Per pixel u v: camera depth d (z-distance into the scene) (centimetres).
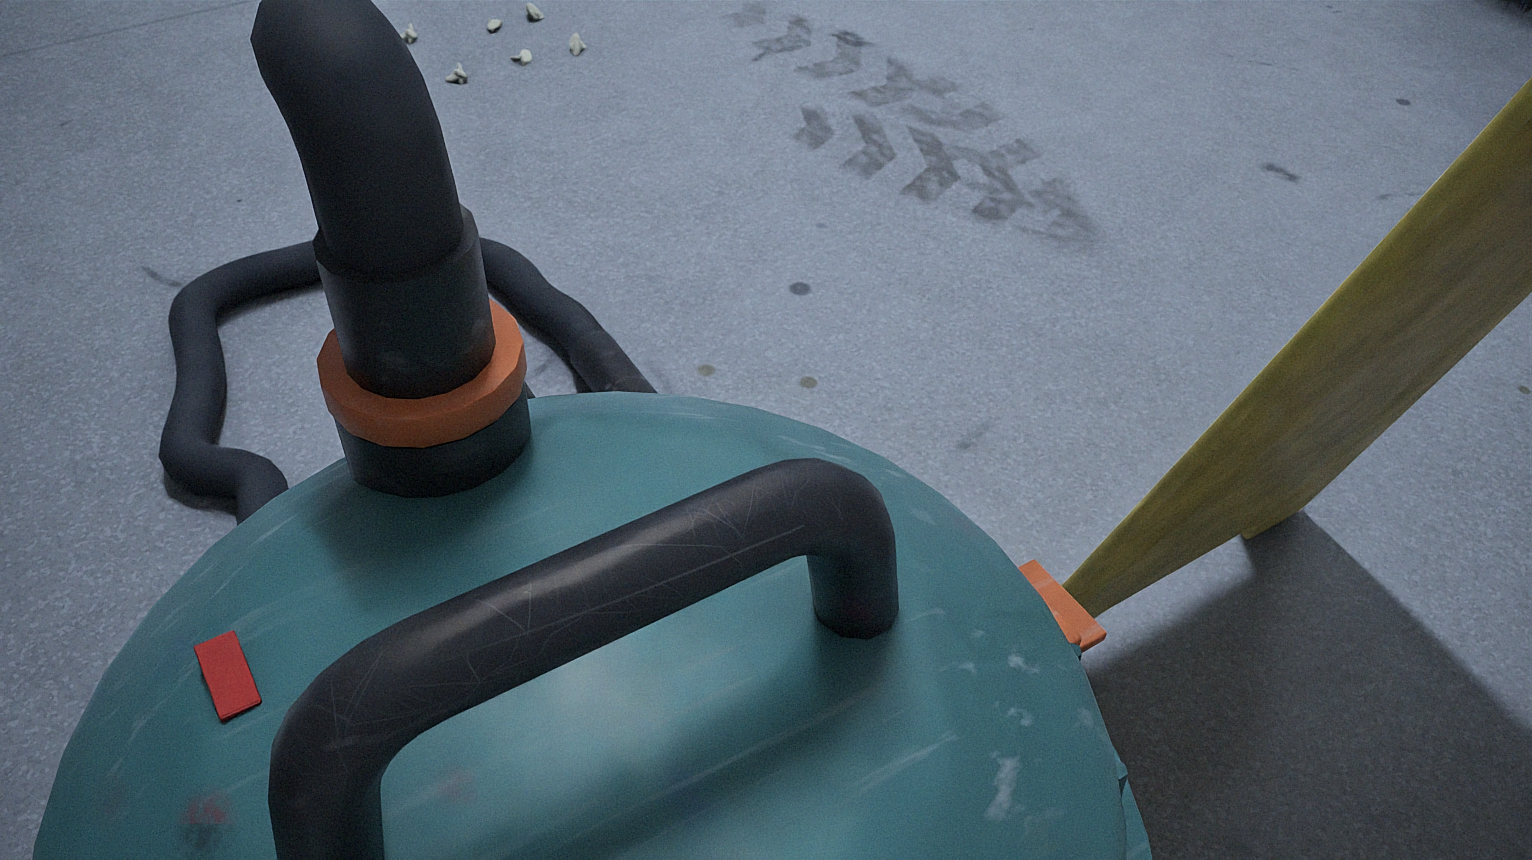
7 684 72.8
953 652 30.9
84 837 28.7
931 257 107.1
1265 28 142.3
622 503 33.6
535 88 126.4
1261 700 74.9
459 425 32.0
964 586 33.7
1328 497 87.6
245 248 105.0
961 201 113.6
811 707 29.1
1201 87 131.3
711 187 114.0
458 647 22.8
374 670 22.4
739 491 25.7
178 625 32.5
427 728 23.0
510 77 127.9
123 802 28.5
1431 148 123.8
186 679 29.9
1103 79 131.7
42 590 77.9
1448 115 128.9
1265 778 71.0
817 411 92.4
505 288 99.0
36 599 77.4
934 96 127.7
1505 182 42.0
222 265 97.8
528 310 96.6
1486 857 67.7
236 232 106.7
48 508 83.0
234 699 28.6
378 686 22.3
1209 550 77.6
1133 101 128.5
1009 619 33.9
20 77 125.4
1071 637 41.7
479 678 23.0
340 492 34.4
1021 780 29.7
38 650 74.6
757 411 40.9
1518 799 70.4
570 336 93.5
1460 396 96.1
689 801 27.1
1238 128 125.2
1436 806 69.9
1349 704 74.9
